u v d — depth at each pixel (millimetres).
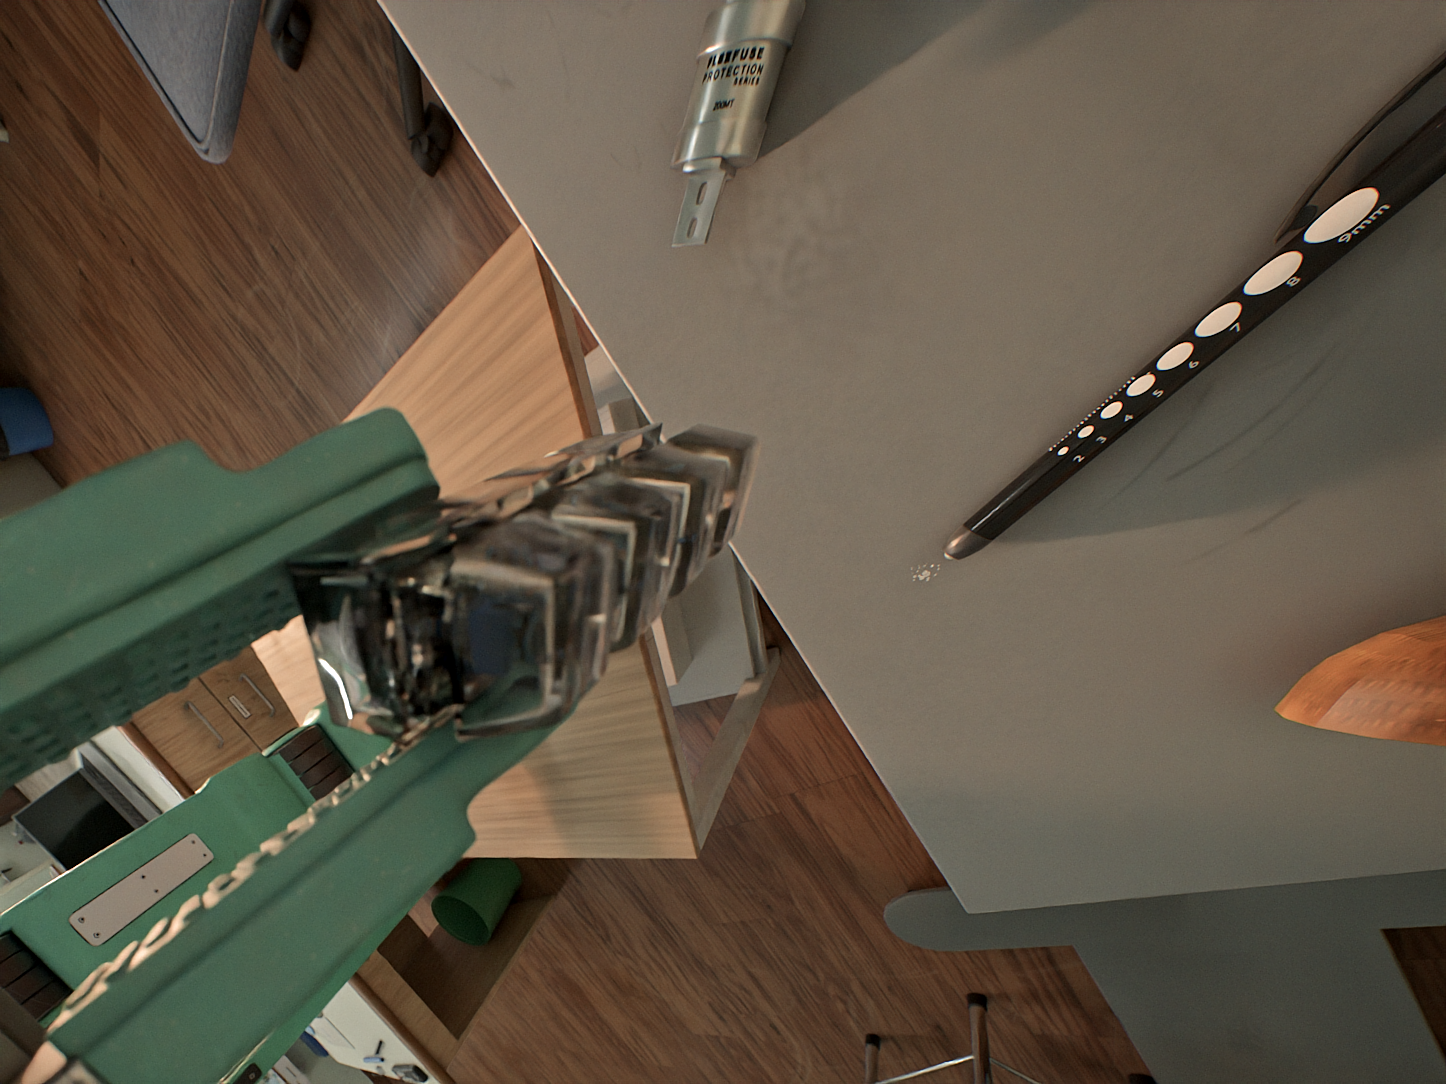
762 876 1185
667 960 1537
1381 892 606
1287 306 144
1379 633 158
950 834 268
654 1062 1904
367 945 623
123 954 54
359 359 1027
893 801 937
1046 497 188
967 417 187
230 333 1159
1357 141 126
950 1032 1141
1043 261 161
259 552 50
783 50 158
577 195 211
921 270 175
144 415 1469
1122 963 796
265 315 1087
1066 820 238
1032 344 171
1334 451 152
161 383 1362
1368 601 163
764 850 1143
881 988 1176
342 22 756
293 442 1232
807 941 1217
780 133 175
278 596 57
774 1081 1578
